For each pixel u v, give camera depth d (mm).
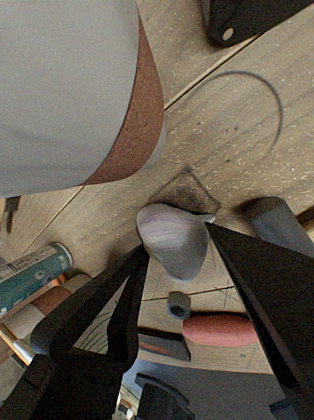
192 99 86
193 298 143
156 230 67
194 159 99
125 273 70
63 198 163
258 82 71
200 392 277
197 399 298
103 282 57
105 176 52
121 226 144
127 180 123
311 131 70
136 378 360
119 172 57
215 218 107
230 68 73
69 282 180
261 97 74
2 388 509
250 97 75
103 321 89
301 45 59
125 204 133
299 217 87
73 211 164
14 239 275
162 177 111
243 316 129
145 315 185
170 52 80
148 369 321
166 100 91
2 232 295
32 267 146
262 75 70
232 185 96
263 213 72
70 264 196
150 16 76
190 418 340
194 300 143
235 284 51
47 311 130
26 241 250
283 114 73
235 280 52
